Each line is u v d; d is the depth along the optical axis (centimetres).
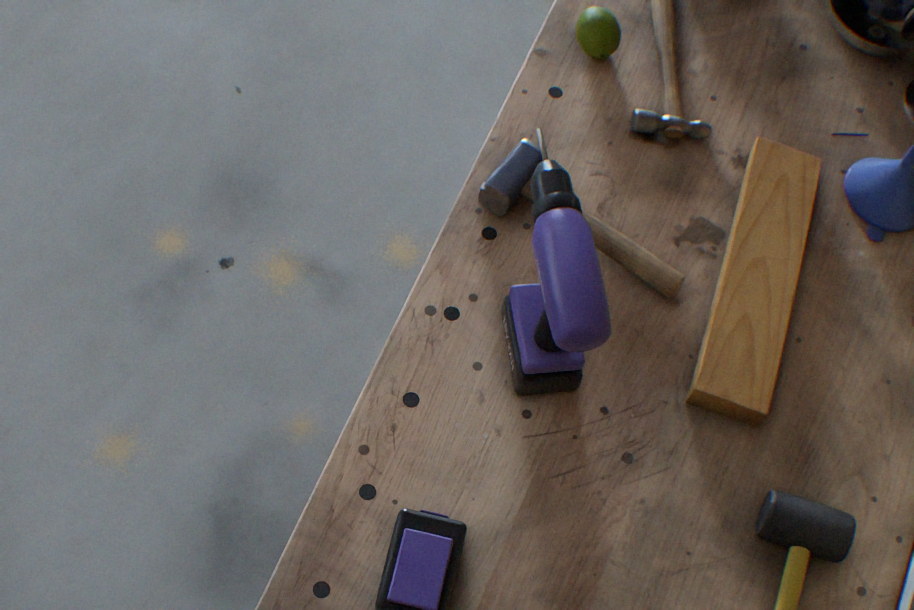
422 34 263.7
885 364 137.2
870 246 142.8
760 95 150.4
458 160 251.8
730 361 132.7
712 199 144.5
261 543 223.0
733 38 153.7
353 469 132.0
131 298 239.9
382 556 128.7
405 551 123.9
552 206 118.0
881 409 135.2
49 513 224.5
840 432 134.1
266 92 257.5
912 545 129.7
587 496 131.2
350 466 132.1
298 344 236.7
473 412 134.4
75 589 219.6
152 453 228.7
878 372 136.8
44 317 238.4
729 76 151.3
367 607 126.8
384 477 131.7
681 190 144.8
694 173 145.8
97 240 244.5
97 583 220.0
